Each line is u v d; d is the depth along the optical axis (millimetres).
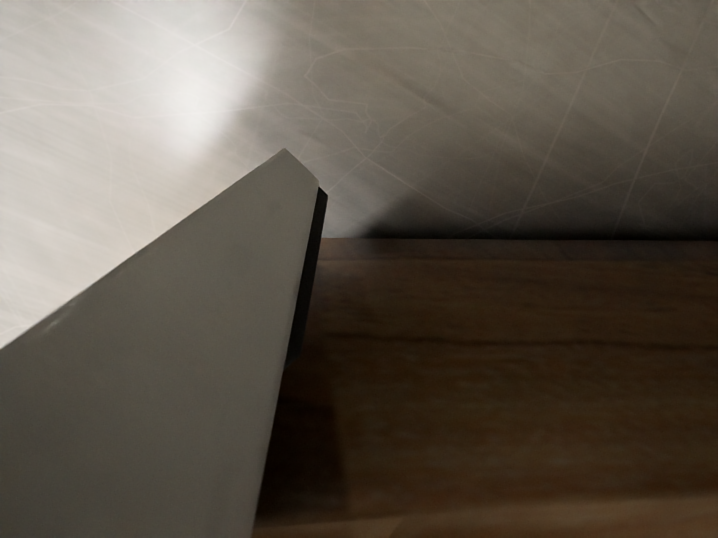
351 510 56
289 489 57
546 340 80
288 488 57
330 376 70
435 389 70
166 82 87
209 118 90
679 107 100
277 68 88
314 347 74
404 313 81
